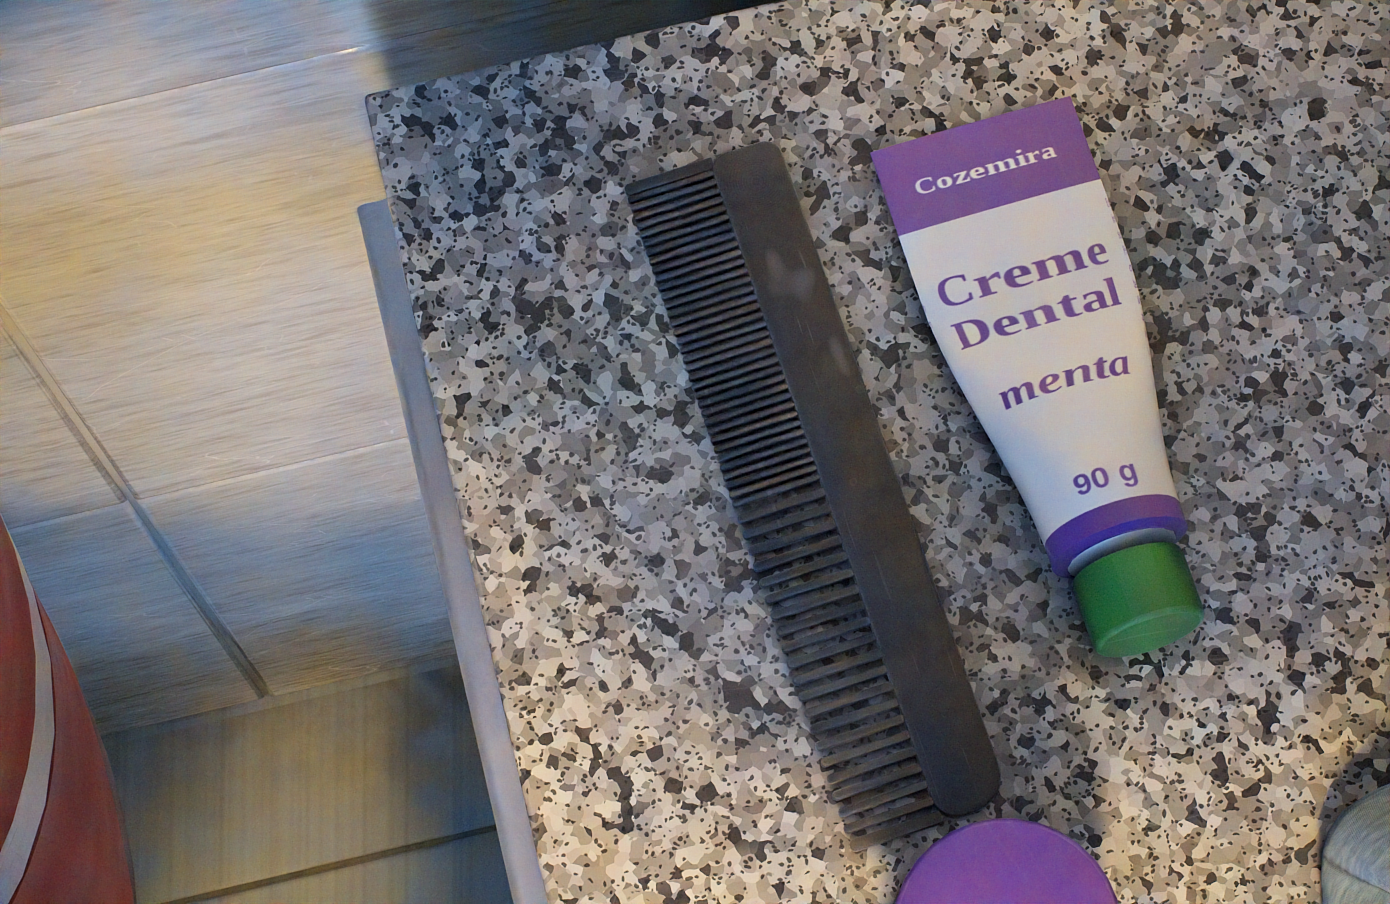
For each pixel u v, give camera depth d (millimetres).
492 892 1777
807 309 955
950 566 943
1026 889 878
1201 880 924
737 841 928
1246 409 952
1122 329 942
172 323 1212
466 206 966
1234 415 951
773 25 976
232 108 1042
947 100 971
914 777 931
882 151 967
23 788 474
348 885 1778
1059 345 940
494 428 952
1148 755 932
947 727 930
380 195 1140
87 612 1553
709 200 962
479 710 970
